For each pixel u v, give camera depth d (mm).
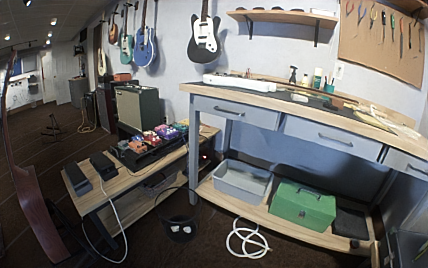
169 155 974
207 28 1052
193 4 1183
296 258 725
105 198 589
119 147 926
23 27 1221
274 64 1036
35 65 3095
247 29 1043
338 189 1012
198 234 917
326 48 798
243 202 989
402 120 574
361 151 421
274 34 955
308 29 816
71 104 3651
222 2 1051
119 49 2011
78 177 580
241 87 723
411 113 529
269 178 1103
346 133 442
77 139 1868
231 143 1459
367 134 388
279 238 884
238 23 1059
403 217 434
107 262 609
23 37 1642
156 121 1645
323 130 490
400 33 407
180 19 1310
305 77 859
